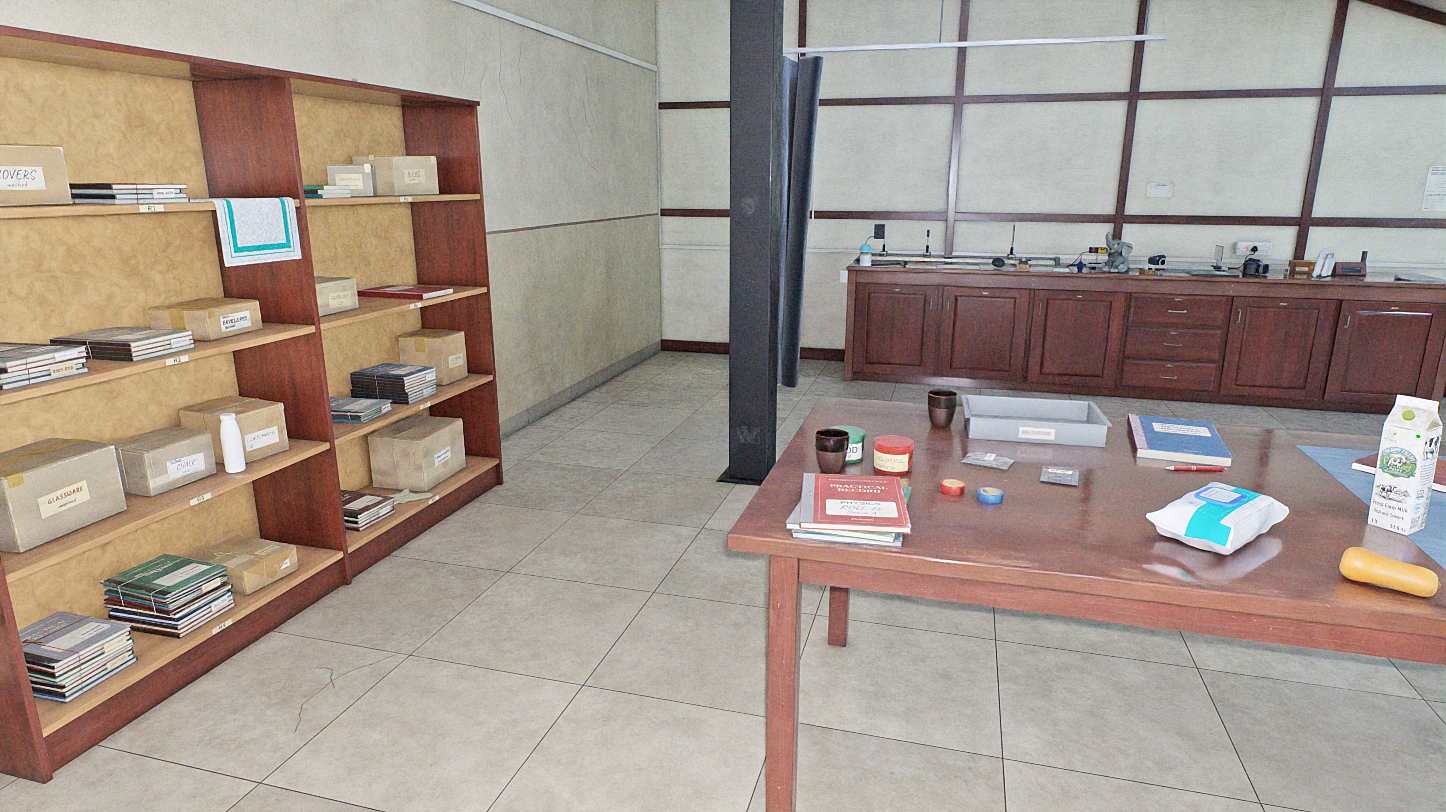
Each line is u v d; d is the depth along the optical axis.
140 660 2.361
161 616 2.468
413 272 3.920
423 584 3.102
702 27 6.590
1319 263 5.385
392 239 3.759
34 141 2.293
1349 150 5.648
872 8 6.227
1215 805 2.018
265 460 2.759
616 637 2.748
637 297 6.708
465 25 4.204
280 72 2.612
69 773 2.115
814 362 6.873
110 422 2.556
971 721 2.328
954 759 2.175
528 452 4.598
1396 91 5.483
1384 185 5.643
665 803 2.019
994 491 1.808
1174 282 5.489
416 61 3.855
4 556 2.057
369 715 2.346
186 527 2.839
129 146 2.553
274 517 3.107
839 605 2.662
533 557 3.326
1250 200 5.874
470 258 3.848
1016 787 2.076
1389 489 1.628
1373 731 2.291
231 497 3.009
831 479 1.804
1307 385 5.414
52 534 2.144
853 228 6.655
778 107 3.789
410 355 3.756
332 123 3.357
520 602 2.973
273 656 2.633
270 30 3.048
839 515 1.611
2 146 1.983
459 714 2.352
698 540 3.487
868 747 2.220
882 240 6.617
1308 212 5.777
